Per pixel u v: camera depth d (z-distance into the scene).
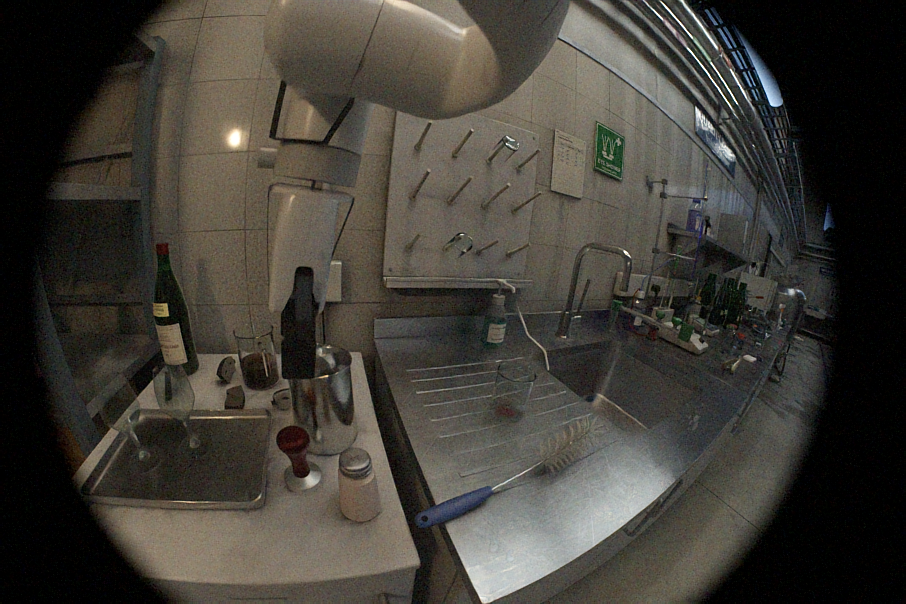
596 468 0.365
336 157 0.193
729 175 1.371
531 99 0.738
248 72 0.474
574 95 0.777
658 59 0.848
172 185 0.494
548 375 0.665
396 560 0.246
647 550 0.767
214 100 0.467
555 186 0.853
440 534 0.295
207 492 0.265
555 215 0.894
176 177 0.492
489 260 0.835
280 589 0.198
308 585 0.202
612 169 0.918
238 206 0.580
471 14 0.055
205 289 0.604
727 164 1.312
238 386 0.498
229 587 0.169
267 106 0.525
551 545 0.245
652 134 0.956
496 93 0.112
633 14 0.730
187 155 0.487
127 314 0.523
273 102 0.527
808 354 2.991
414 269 0.767
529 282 0.844
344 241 0.703
